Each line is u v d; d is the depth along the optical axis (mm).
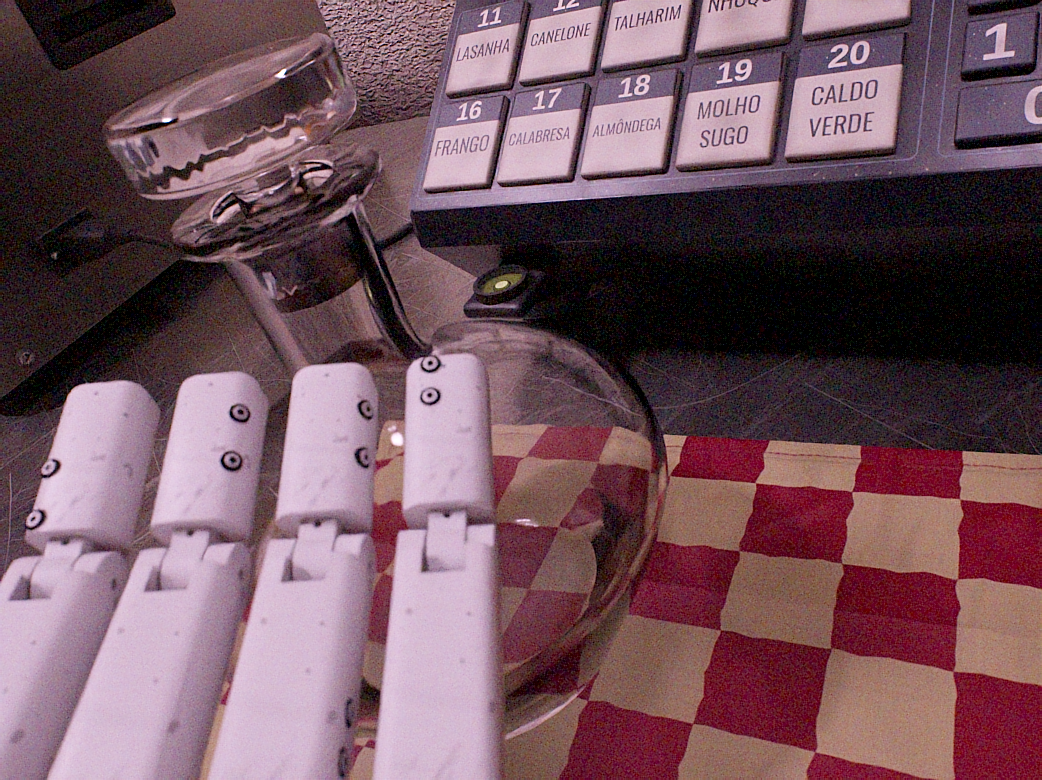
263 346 546
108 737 100
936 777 214
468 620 108
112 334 647
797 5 322
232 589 122
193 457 131
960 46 285
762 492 310
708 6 339
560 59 372
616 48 358
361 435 132
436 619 109
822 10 312
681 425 357
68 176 596
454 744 95
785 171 306
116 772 96
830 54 305
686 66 341
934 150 280
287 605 112
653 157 333
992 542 264
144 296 694
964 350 340
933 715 227
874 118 290
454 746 95
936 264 323
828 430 327
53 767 98
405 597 112
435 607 110
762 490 311
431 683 102
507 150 374
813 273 357
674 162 332
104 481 130
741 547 293
